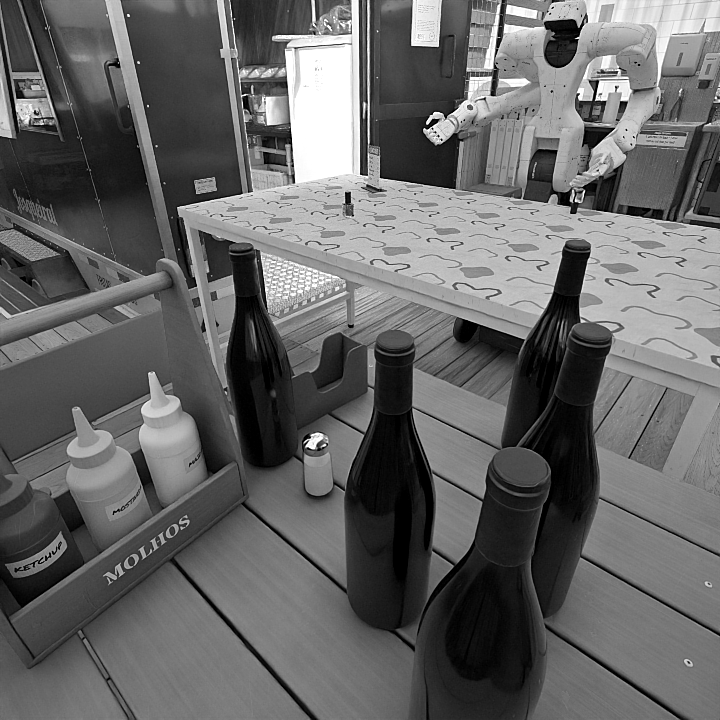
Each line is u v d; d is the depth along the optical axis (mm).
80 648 434
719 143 2308
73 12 1893
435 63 2923
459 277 1048
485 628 248
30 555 418
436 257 1167
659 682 403
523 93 1977
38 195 3104
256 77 3867
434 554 514
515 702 259
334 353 779
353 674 412
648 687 400
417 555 393
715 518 551
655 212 4247
